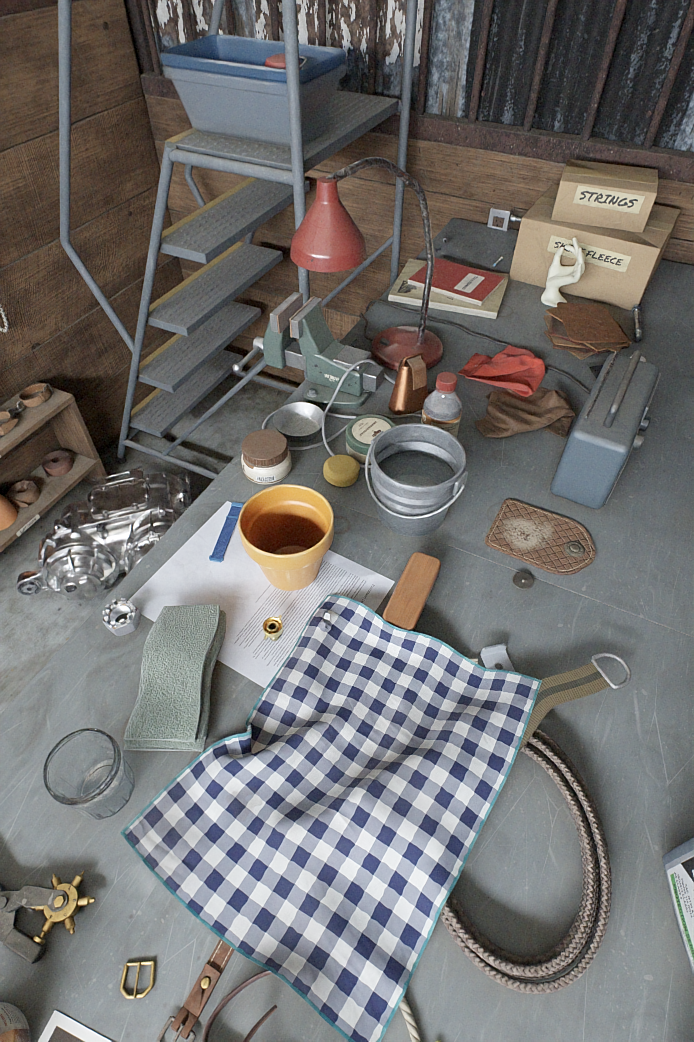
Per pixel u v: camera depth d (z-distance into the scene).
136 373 2.025
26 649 1.924
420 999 0.609
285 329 1.221
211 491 1.083
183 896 0.667
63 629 1.973
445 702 0.817
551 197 1.575
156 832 0.710
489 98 1.706
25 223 1.866
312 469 1.121
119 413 2.540
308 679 0.824
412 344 1.338
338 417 1.222
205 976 0.616
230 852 0.696
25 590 1.954
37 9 1.680
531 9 1.531
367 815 0.686
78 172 1.971
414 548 0.997
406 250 2.050
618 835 0.710
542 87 1.628
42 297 2.010
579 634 0.890
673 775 0.756
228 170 1.333
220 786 0.731
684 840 0.707
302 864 0.680
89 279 1.802
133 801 0.734
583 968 0.601
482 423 1.206
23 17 1.652
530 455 1.148
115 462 2.501
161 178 1.428
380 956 0.626
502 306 1.515
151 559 0.981
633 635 0.889
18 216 1.838
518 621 0.904
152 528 1.885
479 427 1.197
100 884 0.676
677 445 1.168
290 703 0.808
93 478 2.132
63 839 0.706
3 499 2.014
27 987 0.615
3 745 0.779
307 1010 0.603
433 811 0.695
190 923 0.652
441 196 1.873
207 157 1.341
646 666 0.855
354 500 1.069
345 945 0.630
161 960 0.630
